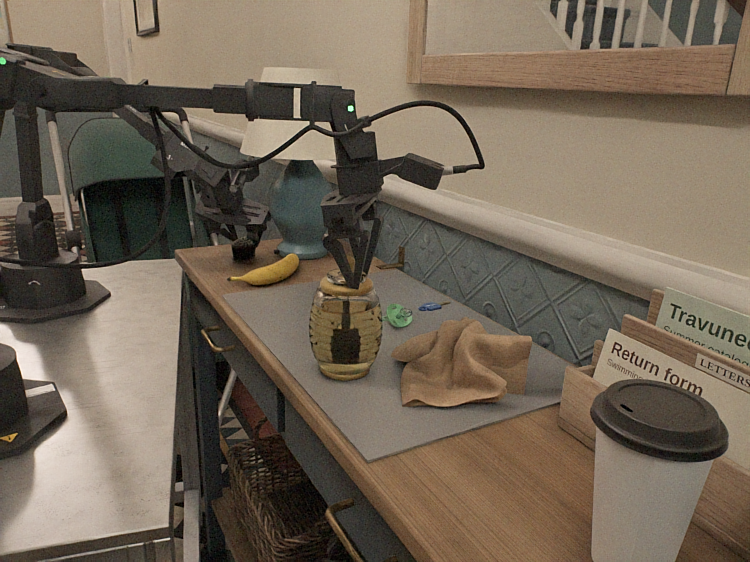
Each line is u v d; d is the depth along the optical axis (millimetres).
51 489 633
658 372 602
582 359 861
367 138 684
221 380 2113
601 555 482
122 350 946
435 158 1110
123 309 1107
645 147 729
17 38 4645
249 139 1179
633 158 746
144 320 1061
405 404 716
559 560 498
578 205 830
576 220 837
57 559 570
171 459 686
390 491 573
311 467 781
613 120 764
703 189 674
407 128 1179
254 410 2208
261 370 923
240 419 2149
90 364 899
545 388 766
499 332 931
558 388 767
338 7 1361
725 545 519
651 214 734
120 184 2123
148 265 1358
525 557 500
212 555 1541
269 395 903
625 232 770
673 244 714
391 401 725
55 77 597
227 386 1923
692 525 543
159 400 807
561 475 604
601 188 793
